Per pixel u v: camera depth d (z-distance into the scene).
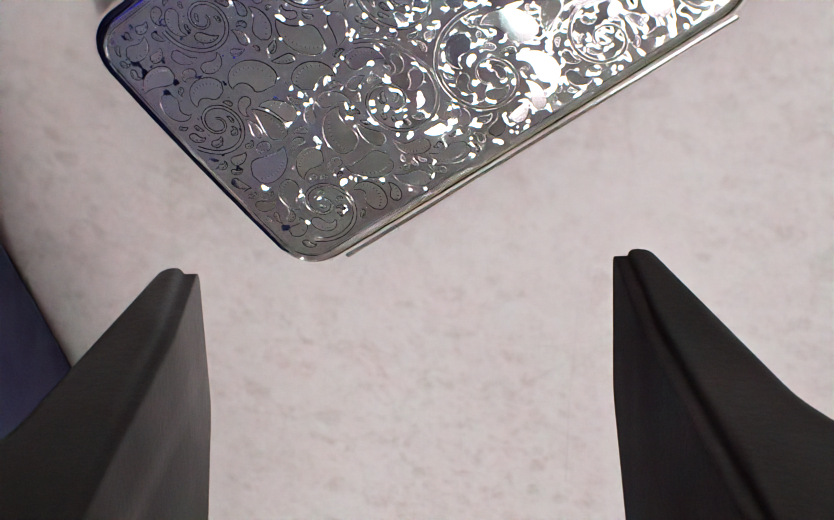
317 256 0.290
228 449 0.336
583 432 0.314
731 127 0.269
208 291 0.312
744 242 0.281
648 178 0.278
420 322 0.306
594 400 0.309
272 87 0.270
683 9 0.248
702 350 0.100
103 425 0.093
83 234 0.311
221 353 0.321
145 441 0.098
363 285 0.304
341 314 0.309
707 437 0.089
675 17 0.249
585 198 0.283
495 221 0.290
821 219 0.276
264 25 0.263
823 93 0.262
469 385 0.313
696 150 0.273
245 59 0.268
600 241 0.287
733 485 0.084
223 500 0.345
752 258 0.283
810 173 0.271
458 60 0.260
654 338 0.103
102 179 0.302
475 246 0.294
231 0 0.262
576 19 0.252
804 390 0.297
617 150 0.276
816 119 0.265
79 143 0.298
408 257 0.298
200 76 0.272
